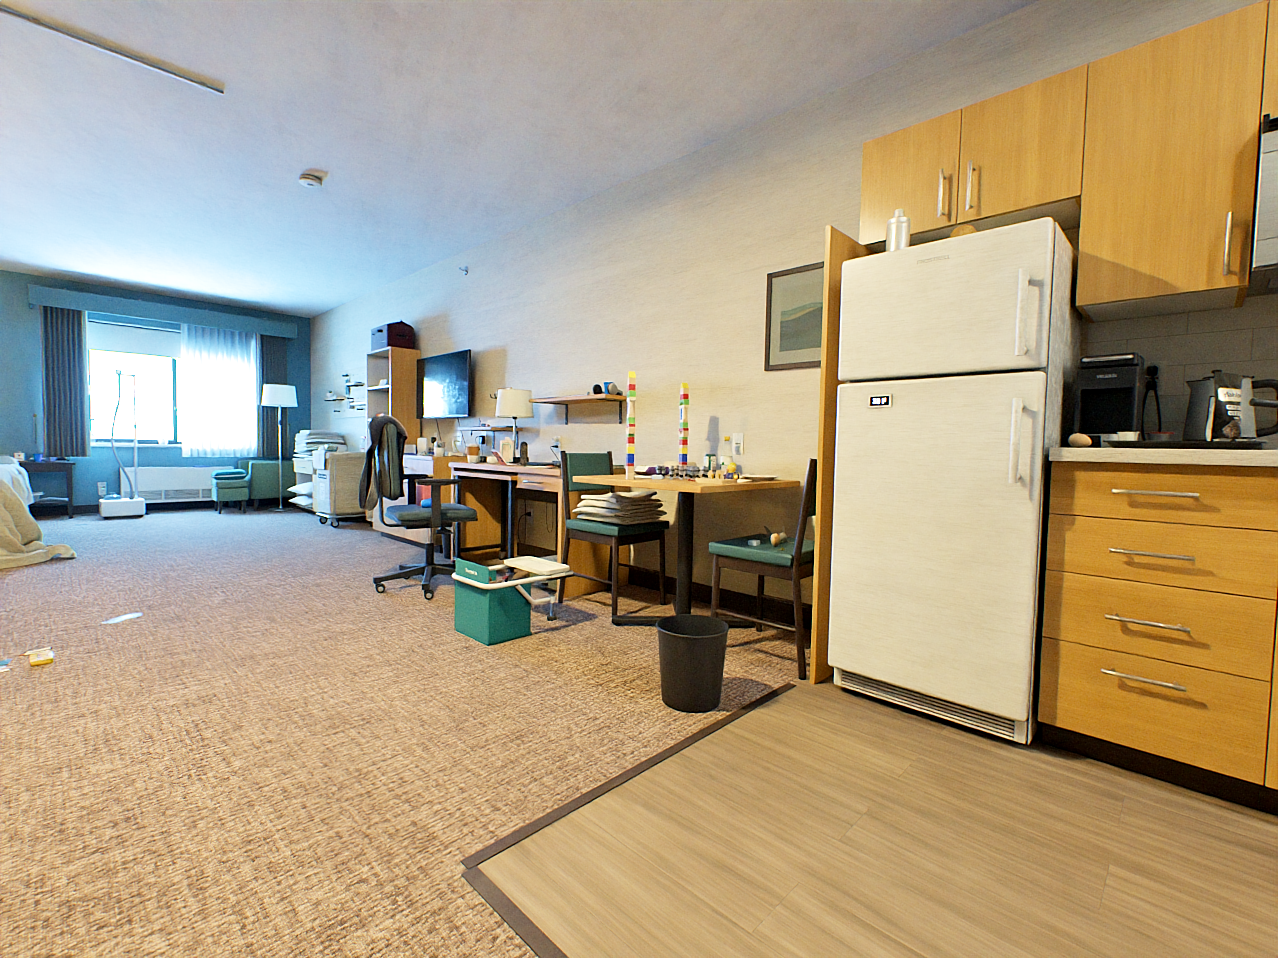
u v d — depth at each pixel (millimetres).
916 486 1870
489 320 4884
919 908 1133
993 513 1720
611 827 1355
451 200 4077
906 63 2512
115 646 2455
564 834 1327
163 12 2327
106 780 1500
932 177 2142
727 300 3191
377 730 1787
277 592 3372
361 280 6156
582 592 3468
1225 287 1620
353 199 4093
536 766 1605
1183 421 1910
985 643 1741
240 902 1114
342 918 1081
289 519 6459
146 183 3902
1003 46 2260
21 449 6189
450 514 3389
